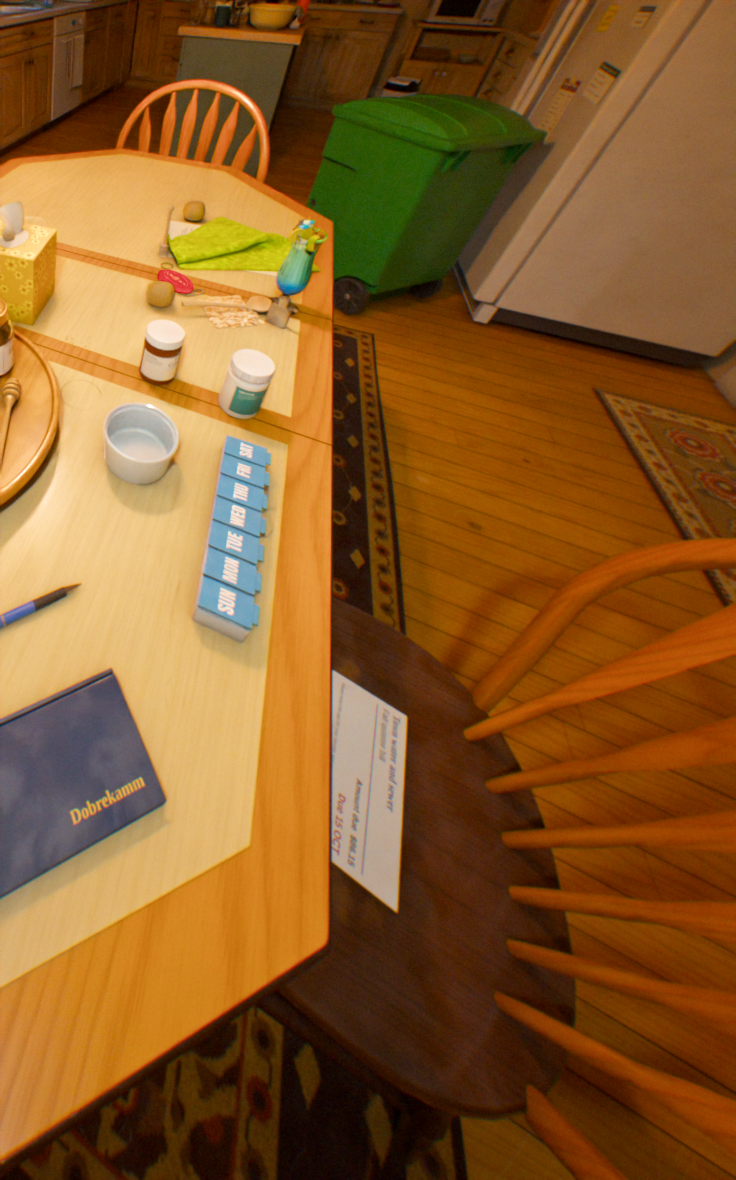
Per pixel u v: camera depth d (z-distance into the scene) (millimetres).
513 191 1981
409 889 527
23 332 797
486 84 3168
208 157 3202
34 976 296
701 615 1166
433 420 1647
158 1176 615
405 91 4223
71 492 561
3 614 448
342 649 708
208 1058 682
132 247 1035
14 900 319
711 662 1088
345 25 4511
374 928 505
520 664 622
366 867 537
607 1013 720
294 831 347
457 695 665
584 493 1430
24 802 348
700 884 824
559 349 1964
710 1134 334
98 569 492
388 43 4897
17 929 309
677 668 475
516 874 535
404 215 1804
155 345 666
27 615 456
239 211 1192
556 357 1924
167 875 329
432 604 1175
